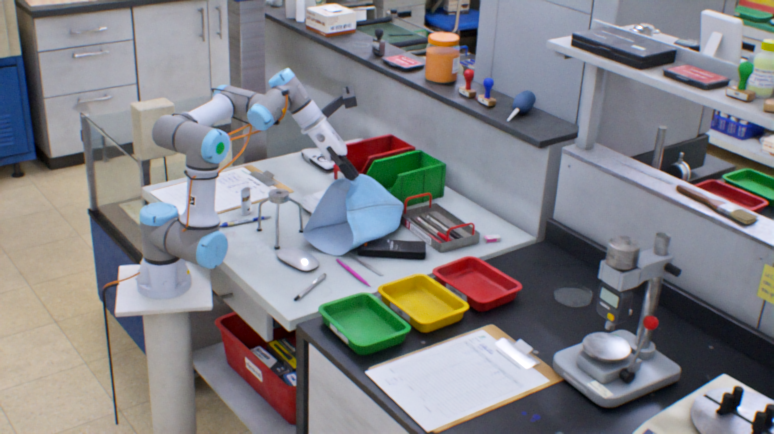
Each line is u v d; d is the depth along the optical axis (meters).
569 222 2.343
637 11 2.361
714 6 2.541
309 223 2.339
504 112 2.480
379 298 2.112
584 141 2.282
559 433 1.711
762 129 4.970
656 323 1.759
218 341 3.068
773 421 1.612
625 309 1.768
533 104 2.472
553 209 2.447
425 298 2.113
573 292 2.172
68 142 4.481
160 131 2.101
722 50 1.984
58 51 4.284
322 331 1.984
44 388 3.050
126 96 4.564
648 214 2.130
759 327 1.958
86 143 3.178
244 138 2.832
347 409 1.971
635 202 2.153
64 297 3.543
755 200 2.619
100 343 3.287
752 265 1.936
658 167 2.348
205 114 2.183
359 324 2.006
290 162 2.819
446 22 5.596
